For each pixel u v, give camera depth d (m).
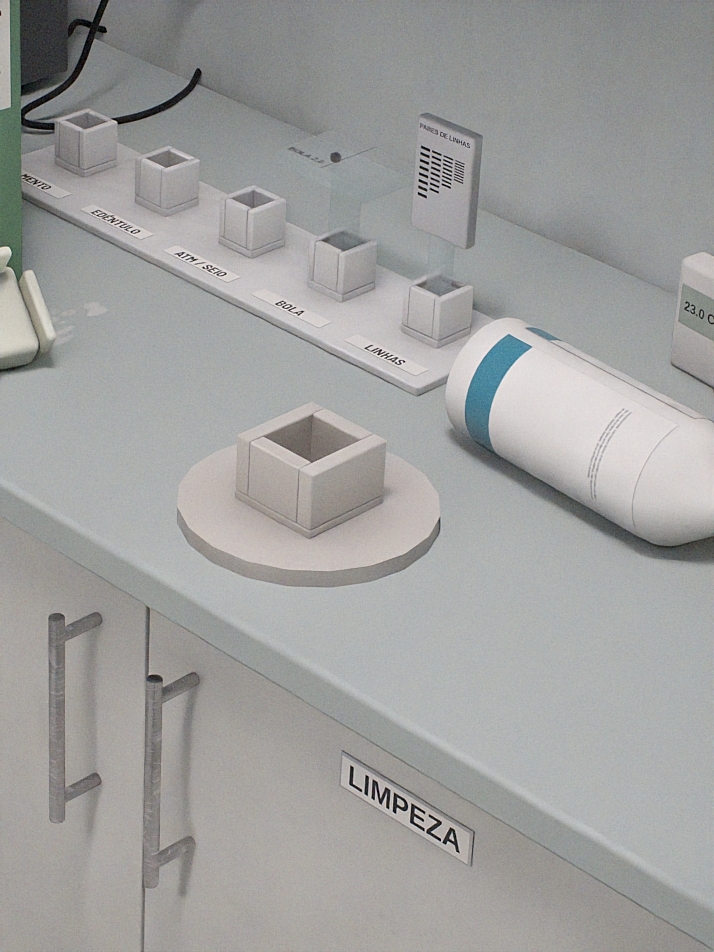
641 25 2.080
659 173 2.115
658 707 1.653
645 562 1.792
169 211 2.180
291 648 1.688
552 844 1.571
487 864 1.652
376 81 2.297
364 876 1.740
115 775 1.899
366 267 2.073
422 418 1.940
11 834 2.019
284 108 2.386
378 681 1.662
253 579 1.752
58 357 1.992
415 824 1.684
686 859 1.530
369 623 1.716
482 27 2.194
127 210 2.188
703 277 1.970
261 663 1.706
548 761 1.601
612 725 1.635
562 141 2.174
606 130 2.138
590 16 2.112
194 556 1.772
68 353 1.997
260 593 1.739
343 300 2.068
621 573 1.779
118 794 1.904
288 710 1.739
